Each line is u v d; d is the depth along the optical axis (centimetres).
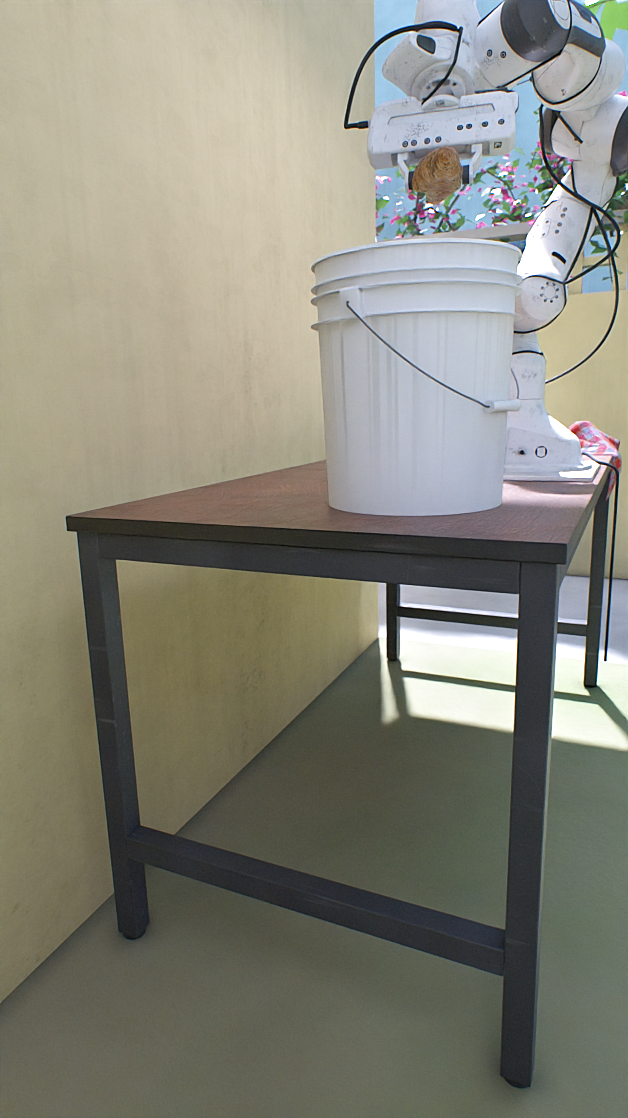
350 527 90.1
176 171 139.2
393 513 98.1
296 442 198.2
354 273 92.7
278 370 185.3
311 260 199.6
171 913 129.2
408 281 89.0
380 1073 97.1
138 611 137.1
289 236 186.1
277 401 185.9
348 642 247.3
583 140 129.2
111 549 106.0
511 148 94.8
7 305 103.7
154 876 139.6
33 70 105.3
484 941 92.9
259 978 113.9
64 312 114.2
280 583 194.4
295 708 209.0
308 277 198.5
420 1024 104.6
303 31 186.0
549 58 99.0
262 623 186.0
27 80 104.4
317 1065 98.6
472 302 91.3
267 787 171.3
